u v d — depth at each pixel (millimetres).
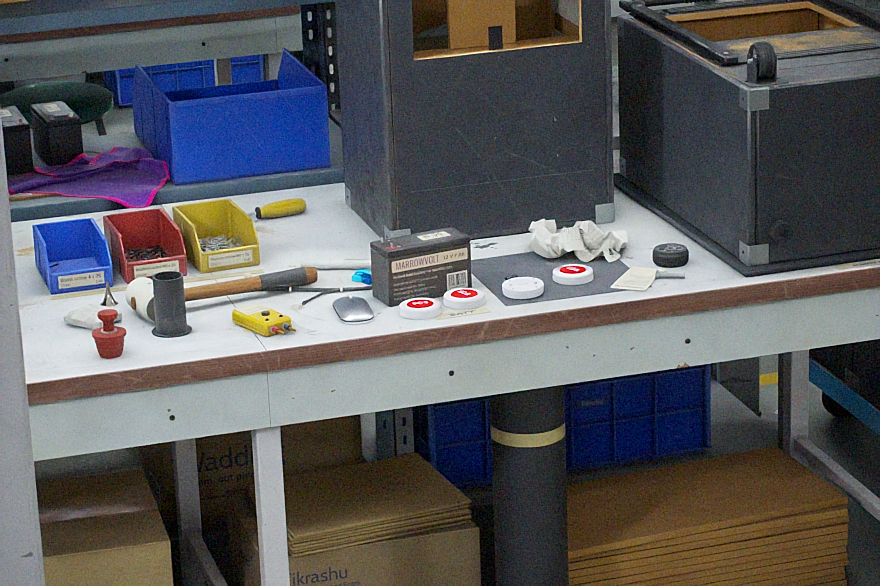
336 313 4162
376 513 4656
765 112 4203
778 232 4257
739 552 4850
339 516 4650
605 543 4754
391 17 4347
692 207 4487
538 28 4716
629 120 4735
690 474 5043
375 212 4543
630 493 4967
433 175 4454
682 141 4493
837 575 4946
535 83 4458
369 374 4092
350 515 4652
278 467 4114
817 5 4740
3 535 1831
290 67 5118
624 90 4740
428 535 4662
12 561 1839
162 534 4511
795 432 5248
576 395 5216
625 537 4775
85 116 6761
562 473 4533
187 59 6396
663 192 4614
